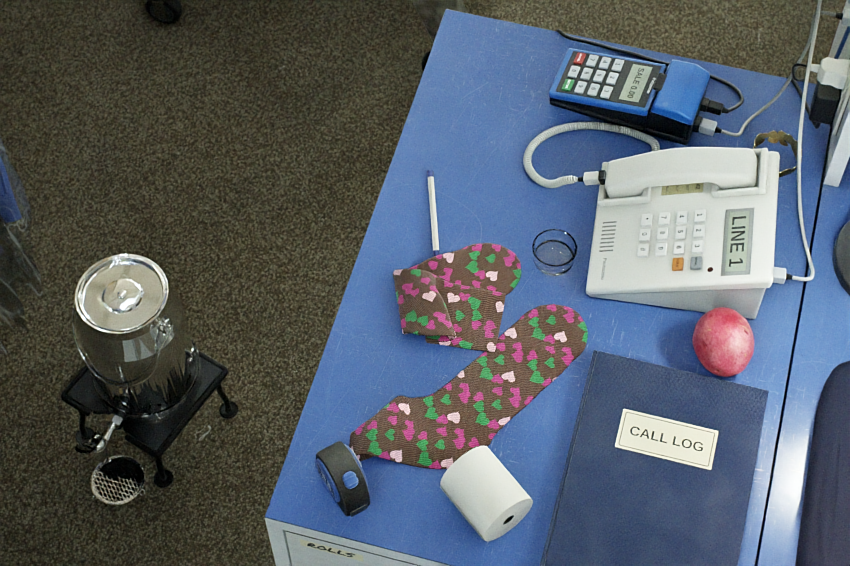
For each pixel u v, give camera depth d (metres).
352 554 1.765
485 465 1.703
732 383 1.811
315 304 2.899
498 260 1.921
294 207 3.018
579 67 2.042
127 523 2.667
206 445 2.745
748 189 1.856
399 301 1.882
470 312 1.879
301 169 3.066
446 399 1.818
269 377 2.817
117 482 2.692
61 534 2.658
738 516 1.722
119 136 3.114
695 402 1.799
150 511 2.679
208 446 2.744
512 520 1.714
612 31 3.250
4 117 3.143
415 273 1.887
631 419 1.787
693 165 1.870
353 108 3.147
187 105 3.155
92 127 3.127
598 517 1.723
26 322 2.884
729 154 1.870
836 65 1.898
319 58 3.218
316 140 3.104
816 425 1.784
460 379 1.832
